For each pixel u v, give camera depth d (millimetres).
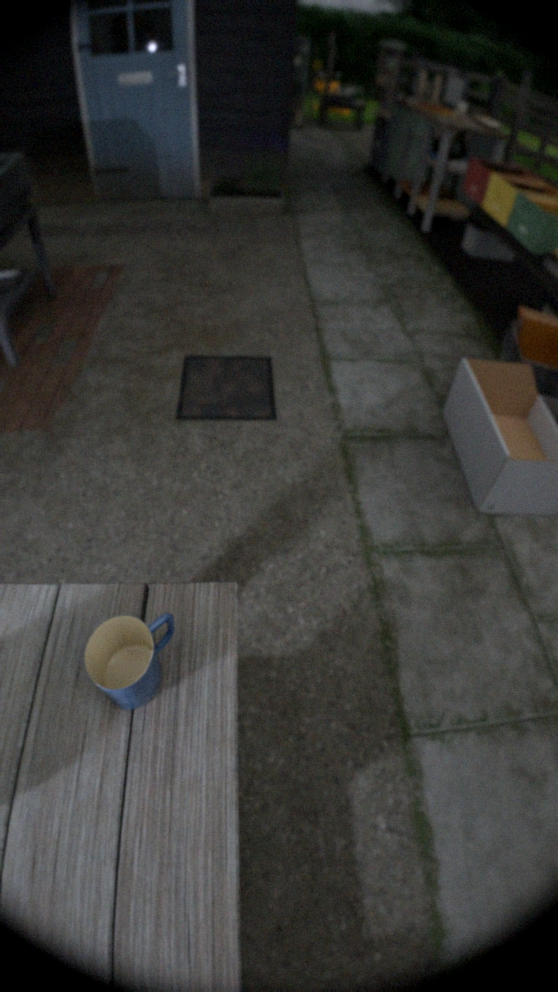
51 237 3430
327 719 1231
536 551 1633
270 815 1070
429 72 9606
